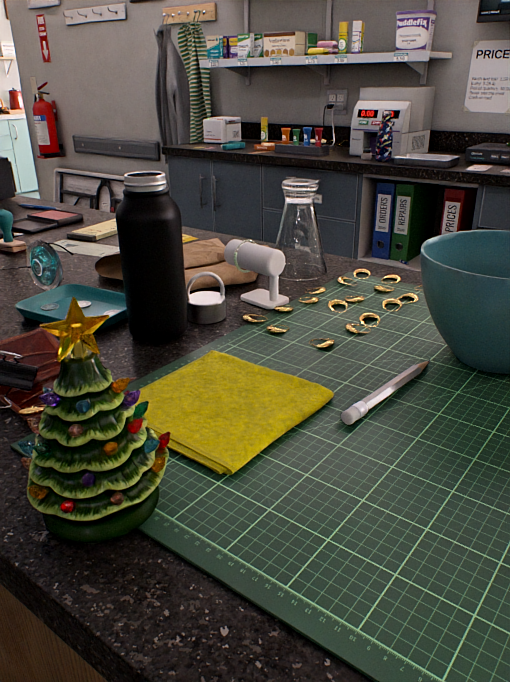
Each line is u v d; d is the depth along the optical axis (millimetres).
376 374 601
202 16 3089
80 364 361
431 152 2543
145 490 387
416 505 417
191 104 3199
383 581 355
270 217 2650
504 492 429
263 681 300
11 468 467
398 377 571
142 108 3625
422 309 768
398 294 822
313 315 753
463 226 2228
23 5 3988
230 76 3133
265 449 482
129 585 358
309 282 884
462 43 2371
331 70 2763
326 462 465
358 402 525
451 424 514
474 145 2463
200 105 3234
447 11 2364
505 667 302
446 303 563
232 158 2630
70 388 361
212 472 455
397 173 2168
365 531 394
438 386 577
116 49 3588
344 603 340
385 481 442
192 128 3260
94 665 343
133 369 624
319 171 2407
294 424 505
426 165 2130
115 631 328
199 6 3079
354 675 302
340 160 2331
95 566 372
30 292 856
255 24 2929
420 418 523
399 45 2328
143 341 691
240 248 796
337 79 2760
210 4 3032
